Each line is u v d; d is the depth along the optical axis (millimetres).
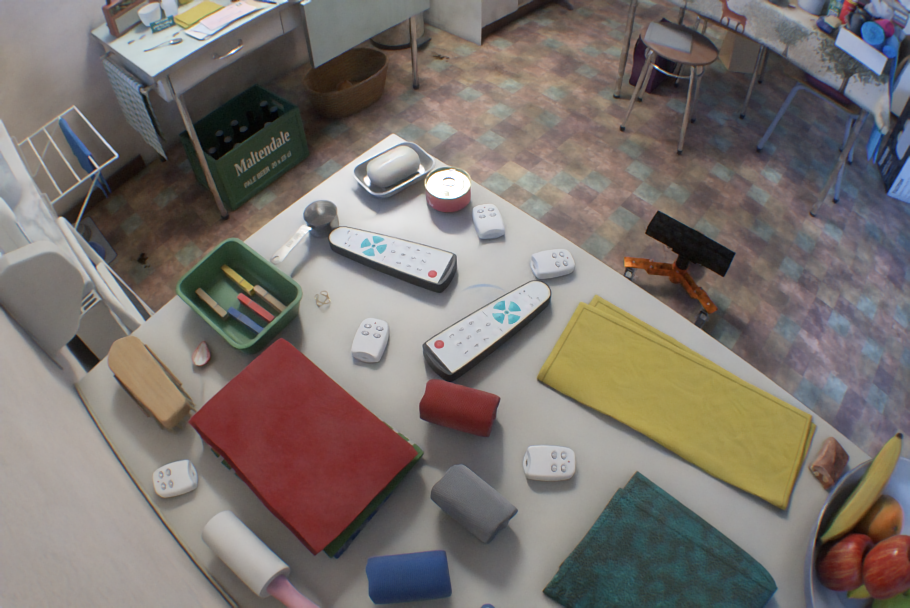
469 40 2802
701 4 1874
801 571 597
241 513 665
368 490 635
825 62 1650
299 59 2695
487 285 850
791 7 1689
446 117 2448
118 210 2205
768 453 689
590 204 2158
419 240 898
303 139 2239
